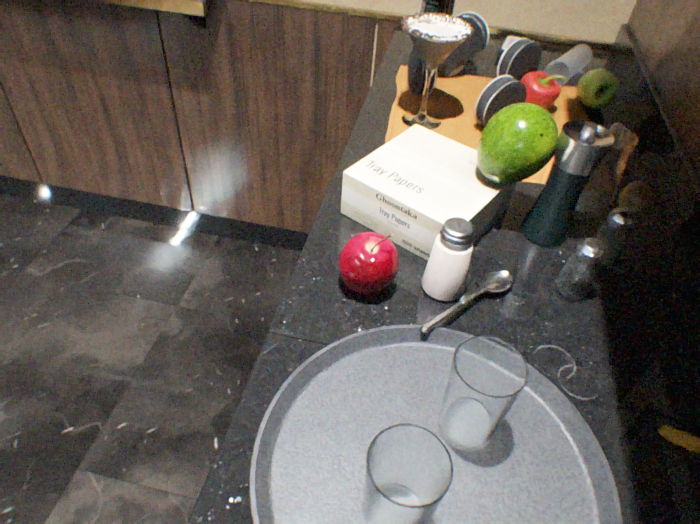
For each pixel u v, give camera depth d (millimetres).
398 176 751
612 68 1258
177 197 2005
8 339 1686
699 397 600
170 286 1888
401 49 1270
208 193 1956
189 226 2096
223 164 1848
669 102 937
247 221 2011
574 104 1109
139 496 1359
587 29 1322
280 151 1758
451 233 617
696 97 841
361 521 479
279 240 2039
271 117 1677
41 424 1486
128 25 1569
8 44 1705
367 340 616
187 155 1856
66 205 2170
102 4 1542
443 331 624
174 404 1553
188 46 1573
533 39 1349
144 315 1787
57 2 1569
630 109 1087
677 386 609
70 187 2095
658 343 654
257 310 1830
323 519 478
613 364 627
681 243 775
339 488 499
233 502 489
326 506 487
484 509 493
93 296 1835
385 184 735
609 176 918
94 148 1928
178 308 1817
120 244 2030
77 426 1487
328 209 810
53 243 2014
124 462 1421
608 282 728
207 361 1668
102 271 1923
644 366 627
